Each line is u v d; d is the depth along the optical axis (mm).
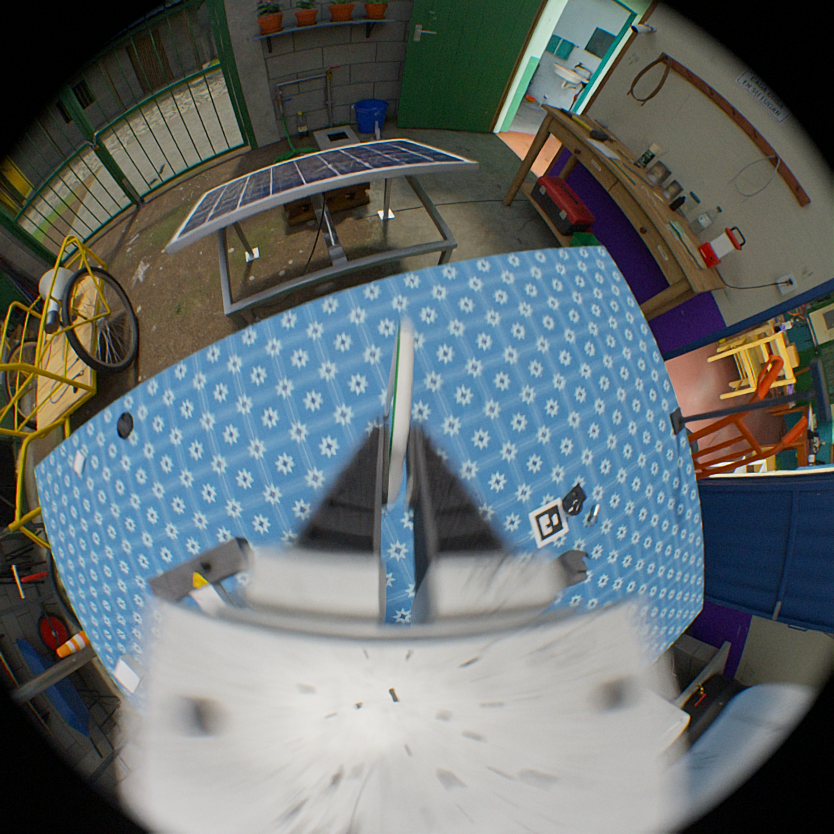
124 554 392
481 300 560
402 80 1153
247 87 872
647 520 550
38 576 564
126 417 432
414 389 518
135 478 423
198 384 469
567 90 1619
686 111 371
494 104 1424
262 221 1399
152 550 409
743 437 666
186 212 1347
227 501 450
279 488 467
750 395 1888
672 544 554
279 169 801
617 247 1394
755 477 889
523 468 524
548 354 563
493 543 68
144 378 1194
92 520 384
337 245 885
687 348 1205
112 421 427
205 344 1269
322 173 669
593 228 1492
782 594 469
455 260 1500
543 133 971
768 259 478
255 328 496
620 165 775
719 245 643
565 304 589
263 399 483
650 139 700
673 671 1121
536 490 522
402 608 464
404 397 94
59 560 331
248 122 1194
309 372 499
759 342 1144
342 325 518
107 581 368
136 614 371
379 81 1232
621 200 857
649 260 1215
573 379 564
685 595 545
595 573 516
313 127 1525
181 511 433
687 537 565
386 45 869
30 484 885
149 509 420
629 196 805
